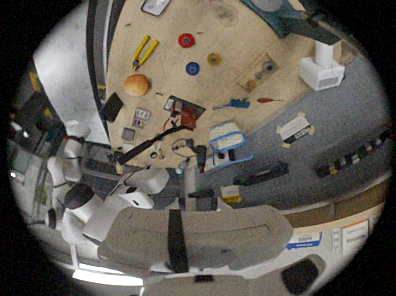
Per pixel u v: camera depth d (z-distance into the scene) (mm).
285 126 484
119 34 206
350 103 211
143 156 991
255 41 263
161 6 156
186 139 768
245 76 384
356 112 191
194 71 354
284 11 126
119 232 80
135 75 337
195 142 823
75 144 495
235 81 400
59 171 354
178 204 163
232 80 414
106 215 182
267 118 614
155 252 67
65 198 164
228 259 74
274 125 540
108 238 68
